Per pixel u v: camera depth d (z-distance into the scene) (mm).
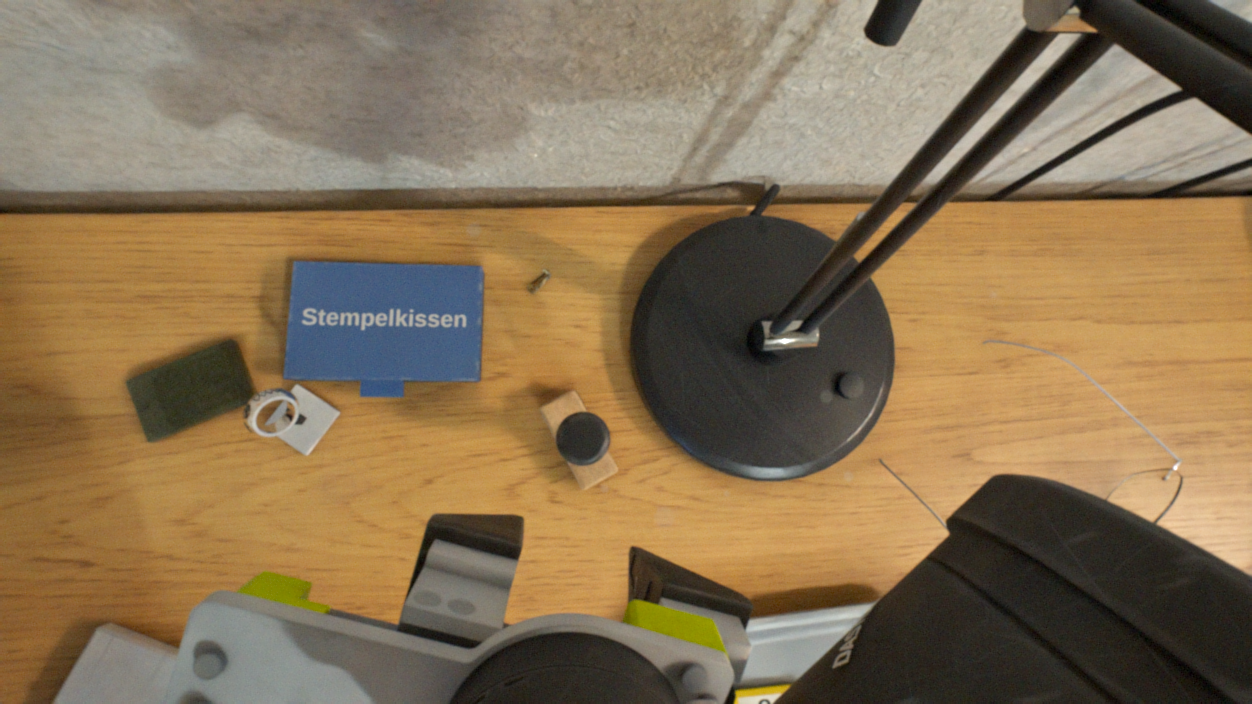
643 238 418
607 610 375
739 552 389
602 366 400
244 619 131
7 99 299
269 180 398
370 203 444
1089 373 436
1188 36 127
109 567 351
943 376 424
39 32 254
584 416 327
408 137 354
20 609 343
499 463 383
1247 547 425
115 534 354
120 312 375
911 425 416
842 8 265
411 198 439
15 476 354
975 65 314
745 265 402
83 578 349
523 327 399
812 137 381
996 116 368
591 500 385
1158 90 350
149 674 334
